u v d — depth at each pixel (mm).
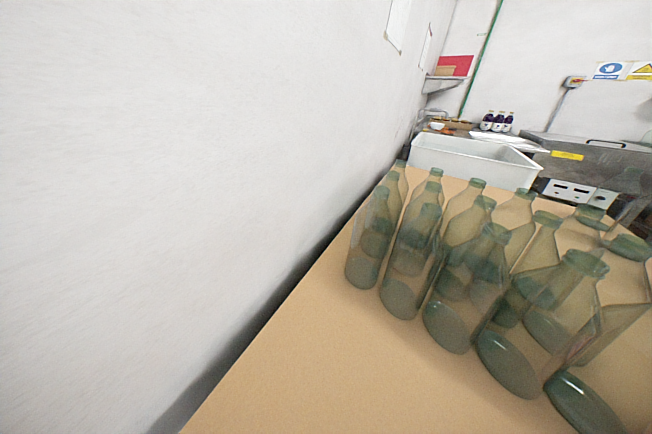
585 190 1383
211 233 224
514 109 1940
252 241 291
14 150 103
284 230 361
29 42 98
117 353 174
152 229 170
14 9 92
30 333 126
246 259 291
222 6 168
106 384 174
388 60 611
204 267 229
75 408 159
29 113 104
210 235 224
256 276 326
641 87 1504
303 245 453
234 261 270
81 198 128
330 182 486
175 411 254
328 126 394
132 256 163
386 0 466
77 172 124
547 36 1713
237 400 226
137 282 172
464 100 2129
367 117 592
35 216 115
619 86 1560
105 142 131
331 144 430
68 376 149
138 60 133
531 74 1820
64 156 118
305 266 501
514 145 1340
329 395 234
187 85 162
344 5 323
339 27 329
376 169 928
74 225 129
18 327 121
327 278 381
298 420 215
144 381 204
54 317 133
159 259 182
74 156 121
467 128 1890
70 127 116
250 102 220
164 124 156
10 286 114
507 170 886
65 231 127
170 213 179
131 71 132
